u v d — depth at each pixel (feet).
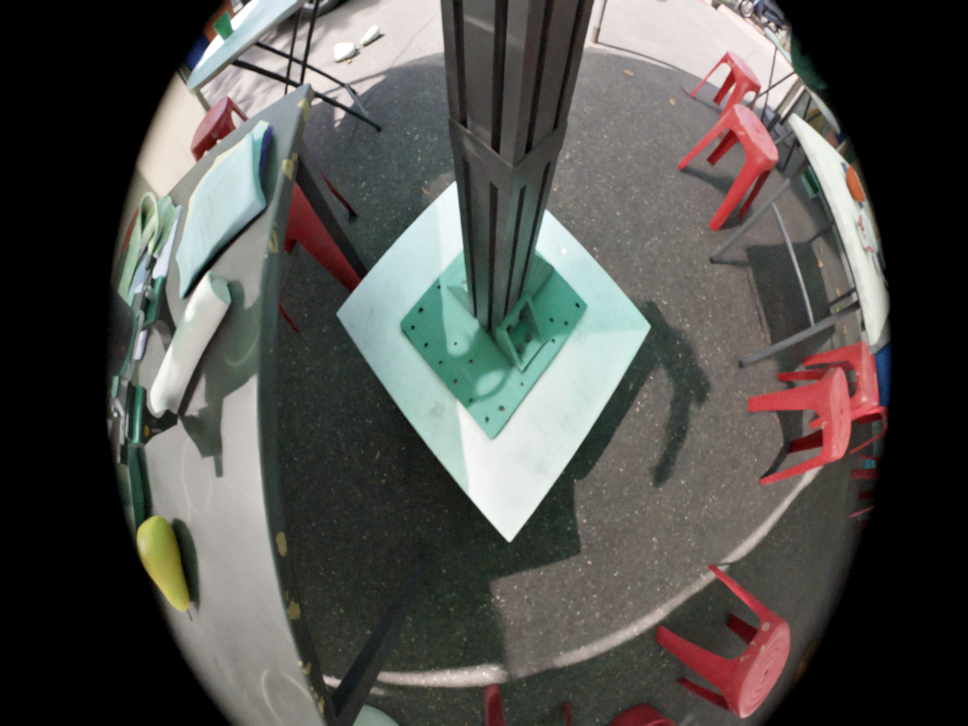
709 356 3.331
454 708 2.388
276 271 0.792
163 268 0.707
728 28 6.891
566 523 2.902
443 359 1.556
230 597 0.519
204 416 0.627
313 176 1.240
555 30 0.335
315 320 3.199
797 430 3.185
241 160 0.690
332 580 2.634
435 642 2.576
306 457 2.890
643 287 3.456
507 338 1.390
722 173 4.080
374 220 3.481
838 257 4.282
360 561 2.712
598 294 1.702
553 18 0.311
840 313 1.475
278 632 0.523
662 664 2.523
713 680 1.564
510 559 2.810
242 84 4.439
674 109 4.331
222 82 4.660
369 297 1.640
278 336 3.139
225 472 0.603
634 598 2.734
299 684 0.490
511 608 2.700
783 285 3.711
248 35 1.193
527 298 1.393
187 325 0.555
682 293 3.480
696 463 3.058
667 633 2.465
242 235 0.753
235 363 0.668
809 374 2.577
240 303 0.705
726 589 2.713
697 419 3.163
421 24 4.556
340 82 3.622
